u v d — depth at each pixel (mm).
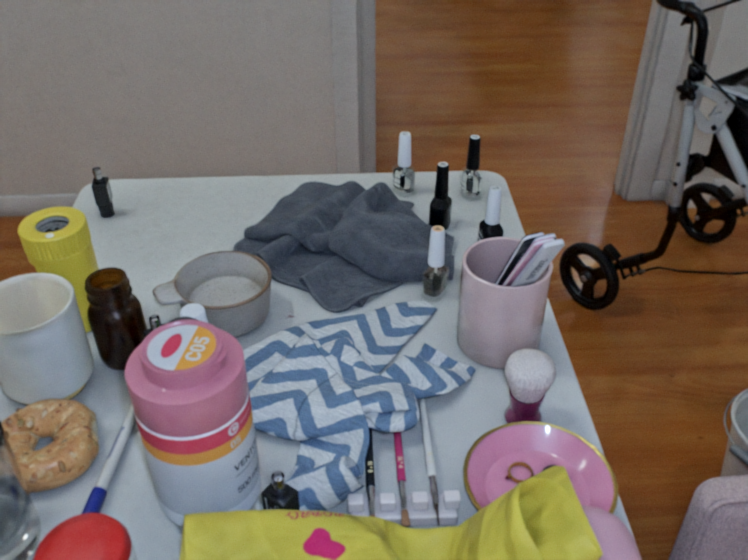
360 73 2153
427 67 3337
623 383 1770
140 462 627
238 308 722
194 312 646
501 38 3621
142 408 504
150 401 494
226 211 940
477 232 897
